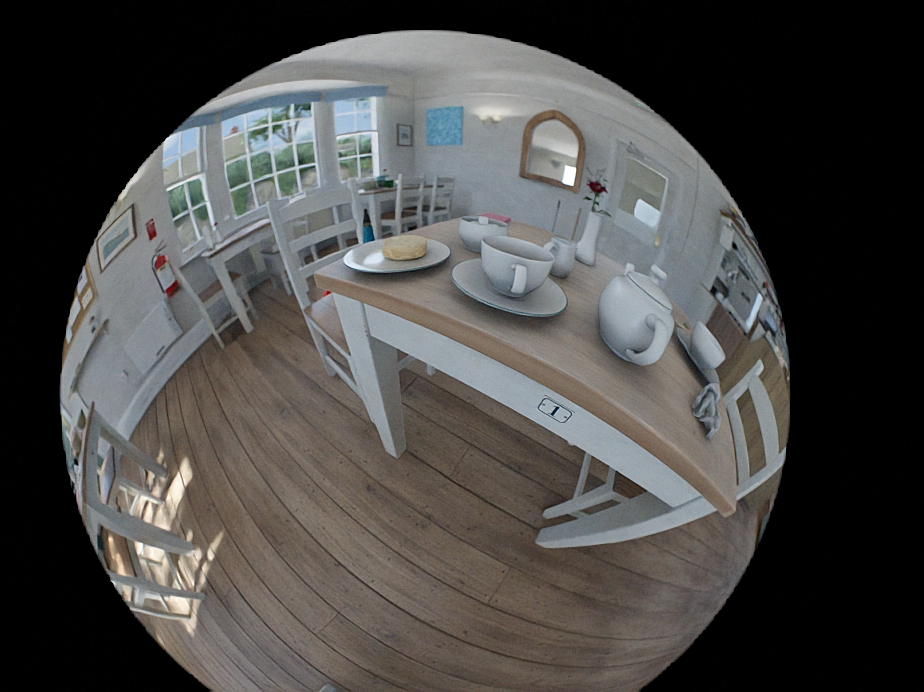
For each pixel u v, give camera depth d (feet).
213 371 3.955
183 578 1.260
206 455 2.762
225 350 4.373
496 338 0.681
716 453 0.366
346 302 1.123
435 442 3.106
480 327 0.703
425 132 5.468
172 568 1.043
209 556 1.755
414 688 1.025
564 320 0.757
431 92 3.230
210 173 2.035
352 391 3.601
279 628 1.386
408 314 0.839
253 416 3.285
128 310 1.734
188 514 2.053
